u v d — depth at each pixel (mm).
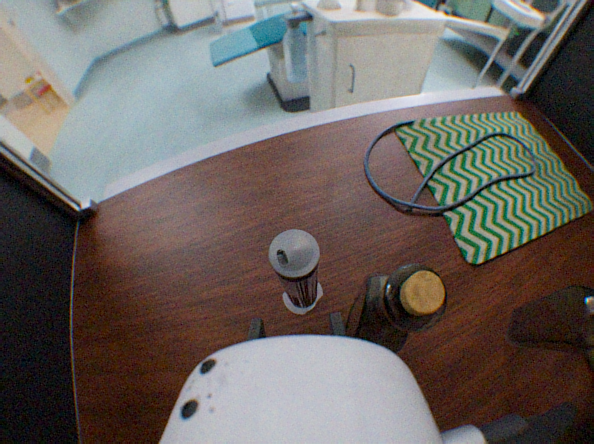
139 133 1643
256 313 227
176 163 326
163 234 273
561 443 129
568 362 162
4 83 2104
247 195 287
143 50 2541
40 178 216
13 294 162
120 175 1461
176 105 1746
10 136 1219
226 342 216
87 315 232
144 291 243
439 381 181
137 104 1856
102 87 2200
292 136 324
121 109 1866
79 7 1946
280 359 56
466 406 165
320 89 1069
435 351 194
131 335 221
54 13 1760
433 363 189
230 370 55
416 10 736
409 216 259
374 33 745
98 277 254
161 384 197
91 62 2521
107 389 193
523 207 247
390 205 267
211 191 294
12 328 150
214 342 216
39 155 1515
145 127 1667
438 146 298
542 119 327
